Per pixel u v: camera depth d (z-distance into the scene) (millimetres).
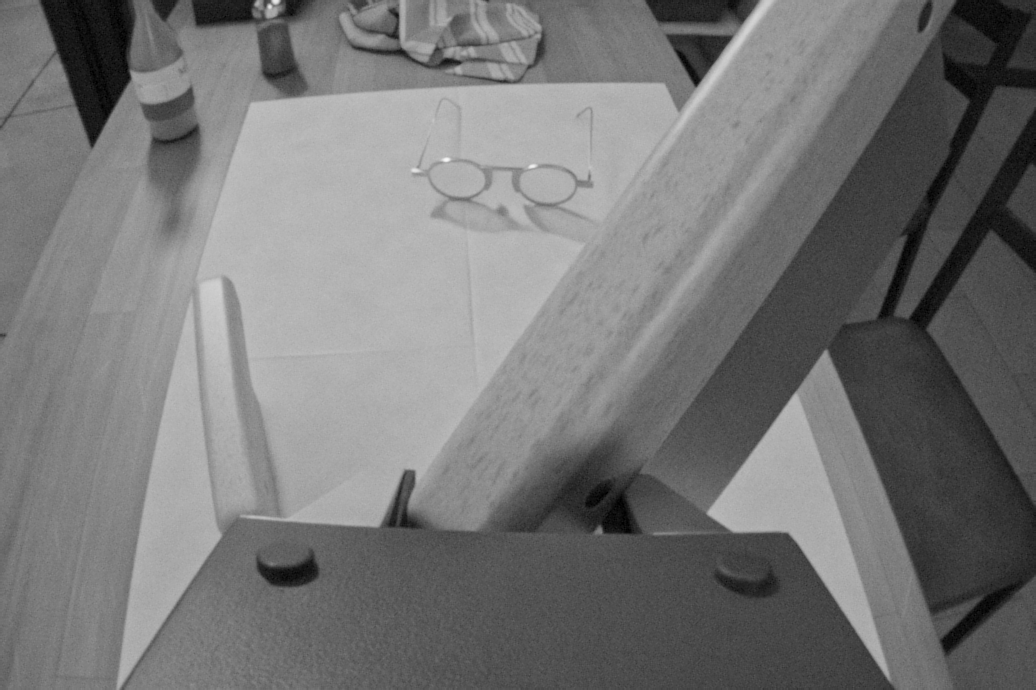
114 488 421
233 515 288
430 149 644
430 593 72
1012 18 891
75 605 368
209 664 58
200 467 433
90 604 370
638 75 739
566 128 669
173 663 57
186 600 67
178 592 379
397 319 514
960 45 2827
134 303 522
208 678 56
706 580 75
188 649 60
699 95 115
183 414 458
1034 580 1446
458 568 77
